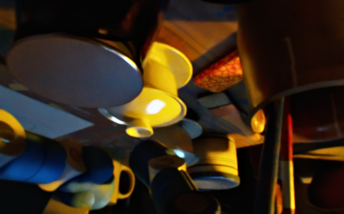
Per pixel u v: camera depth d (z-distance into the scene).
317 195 0.355
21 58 0.159
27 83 0.184
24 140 0.095
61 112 0.500
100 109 0.329
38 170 0.101
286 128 0.226
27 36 0.144
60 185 0.117
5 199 2.096
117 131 0.572
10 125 0.093
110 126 0.550
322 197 0.348
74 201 0.118
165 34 0.321
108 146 0.689
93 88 0.185
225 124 0.536
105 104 0.205
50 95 0.197
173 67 0.354
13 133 0.091
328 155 0.347
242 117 0.497
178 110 0.319
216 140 0.566
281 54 0.182
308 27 0.177
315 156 0.353
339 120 0.226
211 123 0.536
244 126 0.516
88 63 0.160
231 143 0.580
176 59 0.336
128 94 0.190
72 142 0.121
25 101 0.469
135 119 0.308
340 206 0.329
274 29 0.190
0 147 0.084
